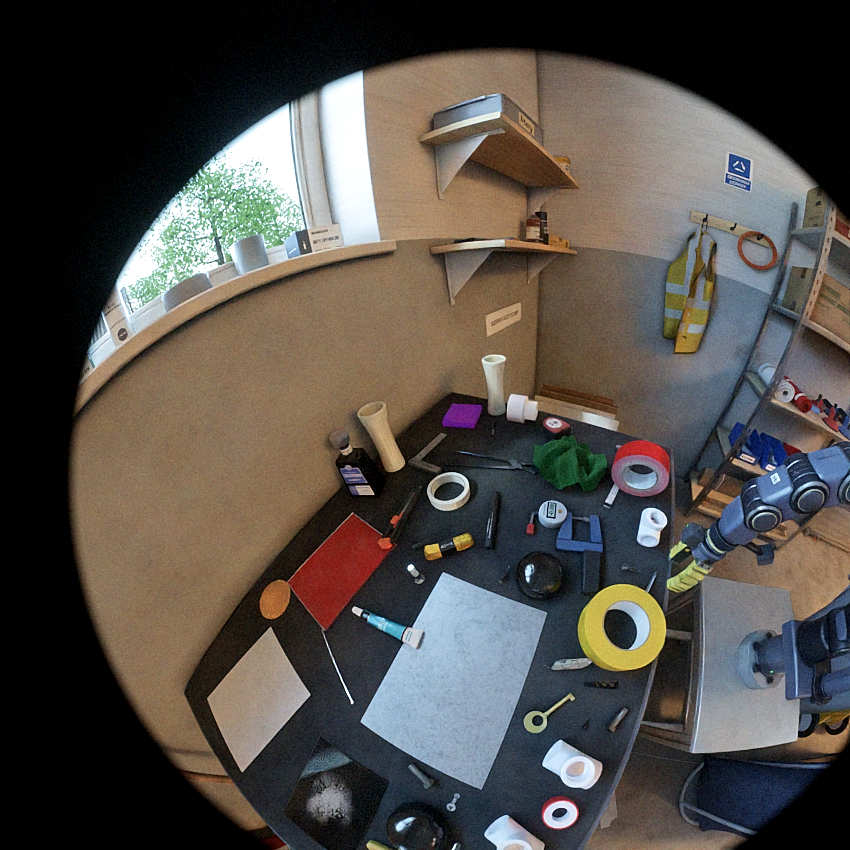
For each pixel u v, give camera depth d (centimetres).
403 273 55.0
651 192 69.8
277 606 38.0
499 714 29.2
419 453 67.6
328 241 38.0
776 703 30.7
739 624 48.2
